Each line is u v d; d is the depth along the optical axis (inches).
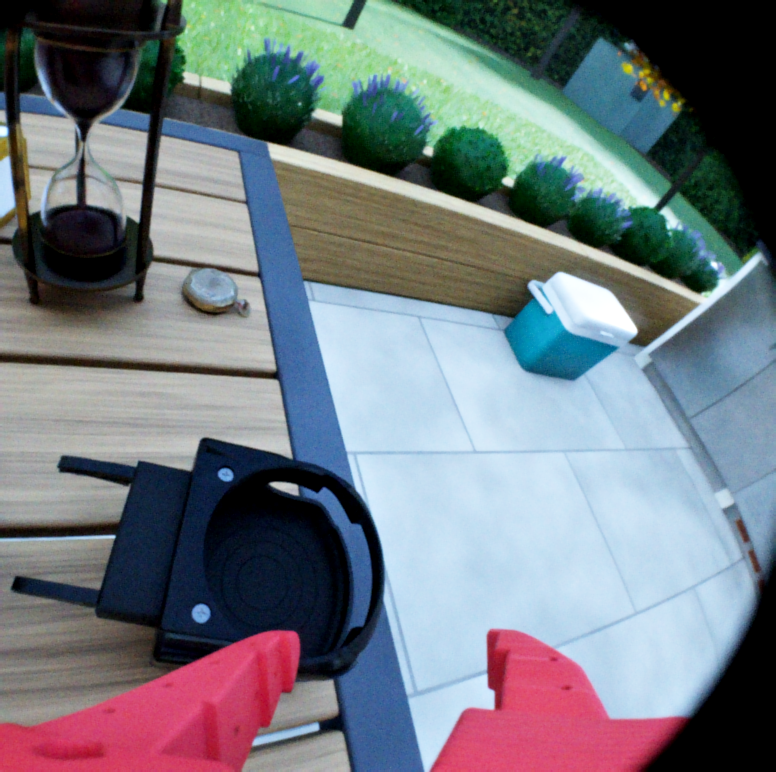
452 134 56.38
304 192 48.96
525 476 54.82
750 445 65.58
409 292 66.54
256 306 11.43
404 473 47.92
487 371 64.42
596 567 50.67
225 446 6.52
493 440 56.34
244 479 6.45
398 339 60.83
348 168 49.79
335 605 7.65
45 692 5.57
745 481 66.04
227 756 2.16
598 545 52.90
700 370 74.80
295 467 6.79
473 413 57.86
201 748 2.01
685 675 46.24
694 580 56.61
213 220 12.83
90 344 8.99
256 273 12.32
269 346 10.80
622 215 70.65
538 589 45.70
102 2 4.75
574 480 58.11
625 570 52.27
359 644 5.62
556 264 66.48
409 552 42.63
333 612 7.61
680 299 80.75
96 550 6.91
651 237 72.81
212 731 2.08
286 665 3.19
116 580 5.27
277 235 13.54
